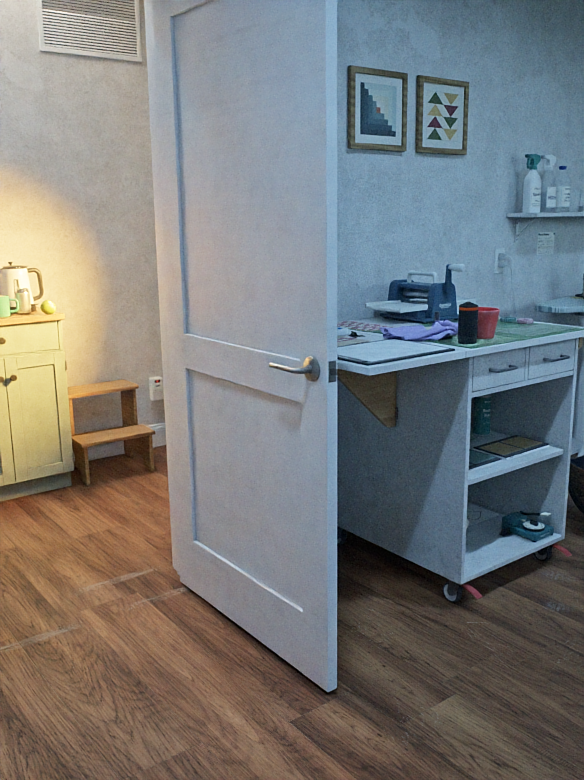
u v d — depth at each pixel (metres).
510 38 3.384
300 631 2.197
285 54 1.894
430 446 2.571
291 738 1.961
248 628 2.438
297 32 1.828
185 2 2.206
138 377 4.351
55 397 3.664
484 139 3.392
